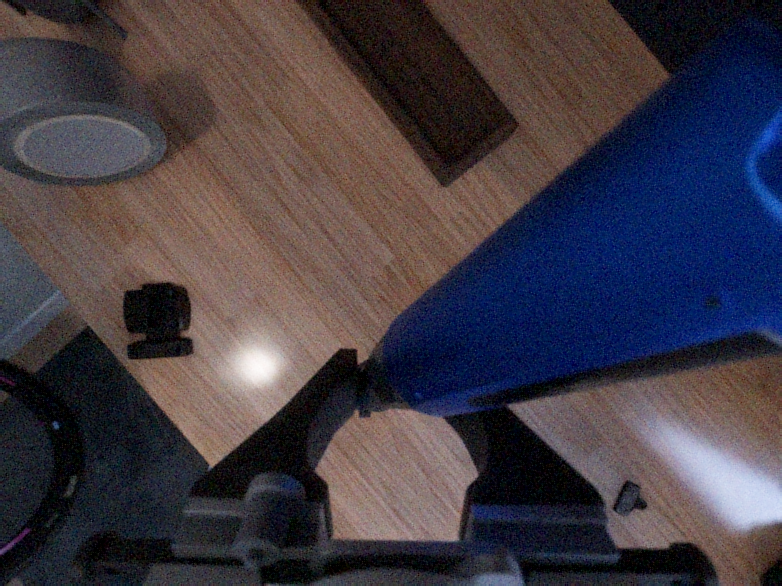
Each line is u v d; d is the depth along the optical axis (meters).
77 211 0.331
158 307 0.317
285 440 0.119
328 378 0.149
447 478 0.334
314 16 0.306
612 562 0.093
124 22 0.326
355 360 0.166
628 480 0.333
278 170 0.328
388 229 0.329
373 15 0.316
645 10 0.301
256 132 0.327
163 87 0.327
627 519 0.334
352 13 0.316
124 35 0.324
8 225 0.331
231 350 0.333
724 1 0.254
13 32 0.327
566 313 0.057
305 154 0.328
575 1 0.322
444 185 0.320
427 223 0.328
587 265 0.051
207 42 0.326
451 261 0.329
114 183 0.330
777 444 0.331
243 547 0.083
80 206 0.330
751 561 0.334
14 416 1.320
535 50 0.324
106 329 0.333
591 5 0.322
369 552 0.078
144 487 1.323
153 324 0.315
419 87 0.317
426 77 0.317
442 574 0.073
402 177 0.327
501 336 0.071
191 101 0.327
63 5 0.290
